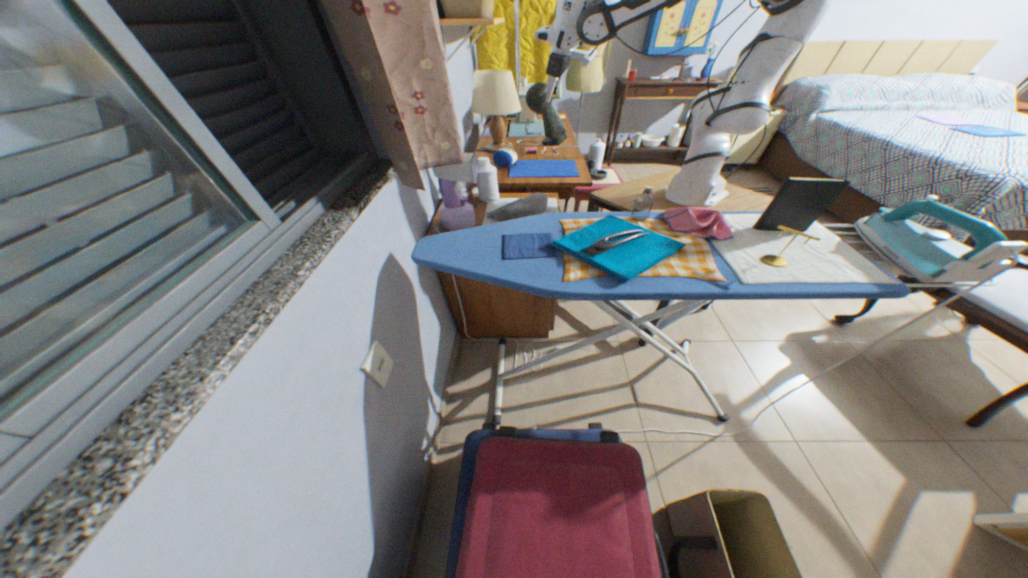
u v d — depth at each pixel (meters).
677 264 0.672
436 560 0.894
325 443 0.521
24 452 0.229
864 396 1.265
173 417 0.276
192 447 0.316
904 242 0.690
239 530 0.366
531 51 1.918
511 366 1.383
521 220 0.820
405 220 0.868
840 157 2.208
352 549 0.596
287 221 0.481
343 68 0.619
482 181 1.095
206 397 0.304
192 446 0.316
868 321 1.570
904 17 2.432
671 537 0.930
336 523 0.548
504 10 1.766
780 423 1.185
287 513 0.438
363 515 0.637
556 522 0.616
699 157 0.992
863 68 2.631
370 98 0.488
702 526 0.756
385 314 0.742
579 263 0.676
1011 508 0.979
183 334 0.329
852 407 1.230
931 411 1.216
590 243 0.707
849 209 2.176
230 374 0.357
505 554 0.581
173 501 0.299
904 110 2.415
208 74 0.461
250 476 0.381
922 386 1.297
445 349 1.267
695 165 1.021
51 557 0.205
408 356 0.881
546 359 1.177
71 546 0.214
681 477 1.049
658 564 0.579
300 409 0.465
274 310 0.386
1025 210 1.593
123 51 0.291
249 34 0.531
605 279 0.637
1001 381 1.312
